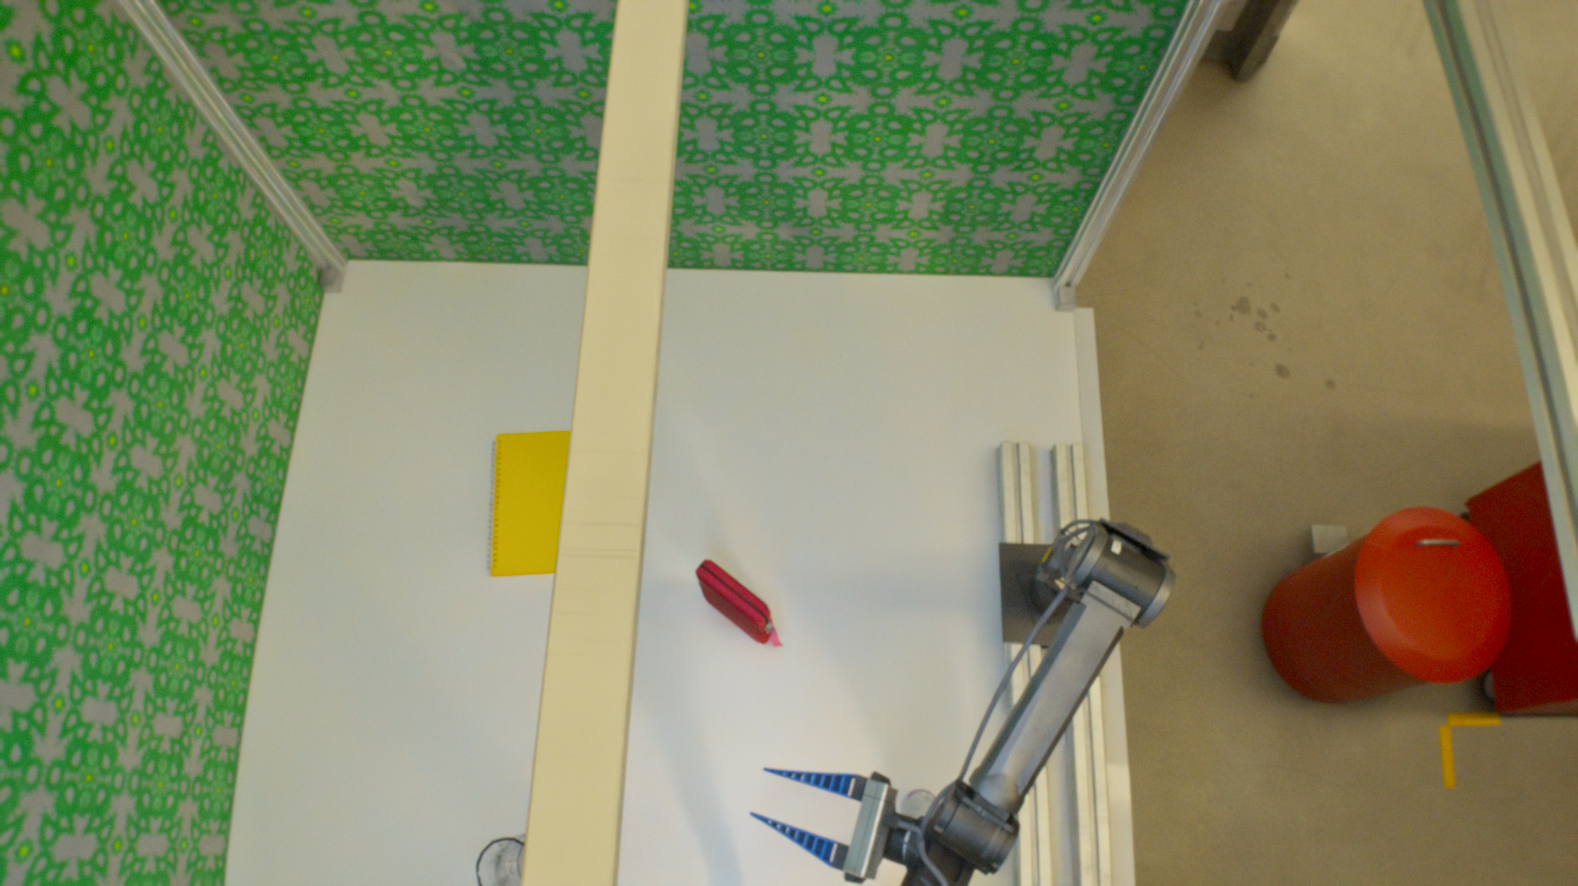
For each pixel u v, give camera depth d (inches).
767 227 56.86
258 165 50.35
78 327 38.29
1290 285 93.17
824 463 57.32
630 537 16.92
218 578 50.06
